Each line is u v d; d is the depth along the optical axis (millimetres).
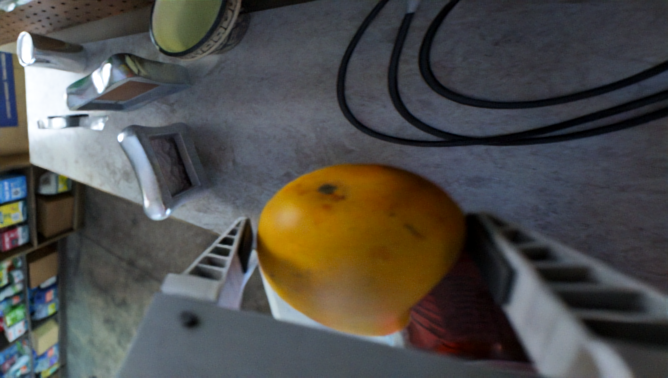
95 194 1906
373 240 95
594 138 170
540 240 76
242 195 342
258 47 290
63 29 517
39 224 1905
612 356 50
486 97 194
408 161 230
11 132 1658
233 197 352
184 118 375
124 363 92
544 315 66
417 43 211
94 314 2355
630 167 164
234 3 225
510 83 186
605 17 158
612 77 161
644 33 152
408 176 98
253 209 336
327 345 68
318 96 263
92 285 2255
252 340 78
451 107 207
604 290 62
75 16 402
